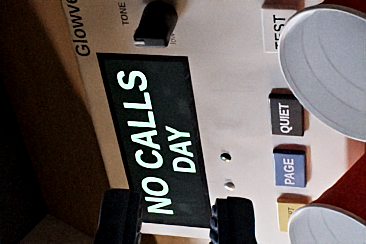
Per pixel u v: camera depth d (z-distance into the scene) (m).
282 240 0.662
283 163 0.598
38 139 0.921
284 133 0.578
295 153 0.590
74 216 0.986
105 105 0.604
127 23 0.548
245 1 0.516
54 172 0.947
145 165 0.636
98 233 0.236
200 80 0.568
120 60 0.570
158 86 0.579
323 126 0.571
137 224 0.243
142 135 0.615
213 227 0.253
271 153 0.600
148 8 0.527
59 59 0.792
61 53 0.784
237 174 0.622
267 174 0.615
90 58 0.576
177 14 0.535
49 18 0.760
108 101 0.600
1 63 0.867
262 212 0.644
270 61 0.544
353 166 0.535
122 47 0.563
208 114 0.587
